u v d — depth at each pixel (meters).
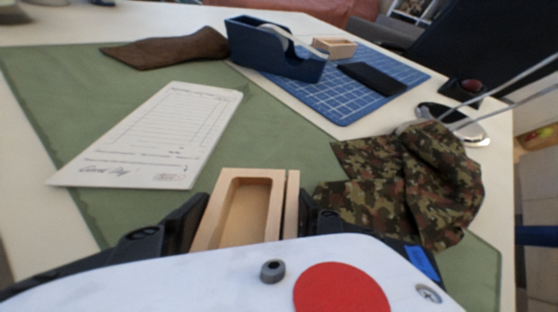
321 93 0.287
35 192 0.117
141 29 0.305
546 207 0.843
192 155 0.153
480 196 0.185
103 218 0.115
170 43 0.258
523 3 0.577
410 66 0.511
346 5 1.837
